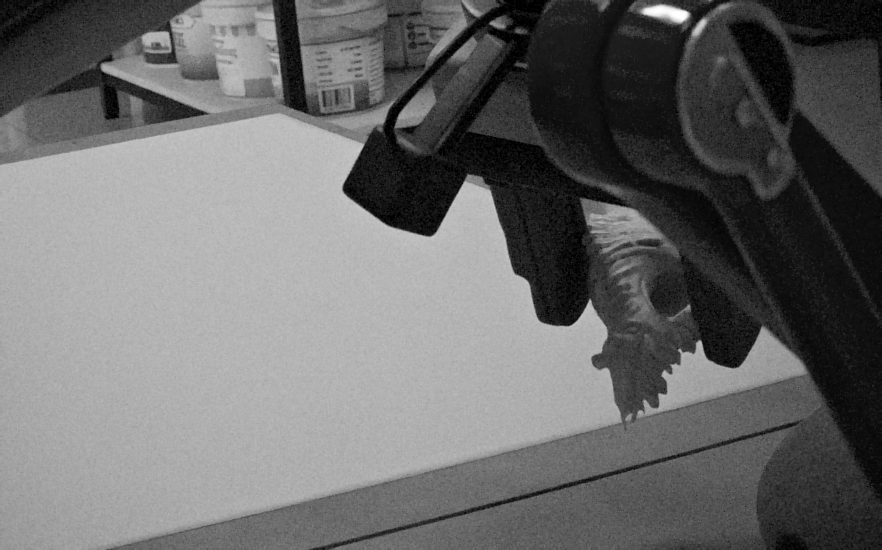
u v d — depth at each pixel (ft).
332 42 16.688
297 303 3.925
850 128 17.048
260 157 5.178
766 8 1.131
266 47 17.045
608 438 3.072
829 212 1.249
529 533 2.768
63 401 3.515
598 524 2.769
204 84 18.999
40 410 3.482
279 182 4.895
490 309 3.753
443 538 2.785
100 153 5.441
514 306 3.754
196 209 4.729
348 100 16.836
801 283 1.182
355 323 3.763
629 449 3.019
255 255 4.290
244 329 3.802
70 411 3.461
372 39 16.868
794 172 1.167
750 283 1.227
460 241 4.219
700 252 1.222
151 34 20.078
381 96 17.070
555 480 2.938
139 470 3.158
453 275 3.989
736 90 1.117
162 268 4.272
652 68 1.101
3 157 5.540
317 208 4.614
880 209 1.276
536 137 2.391
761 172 1.135
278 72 16.943
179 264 4.288
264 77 17.850
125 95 22.100
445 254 4.138
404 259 4.136
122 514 2.991
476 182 4.687
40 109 21.887
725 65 1.106
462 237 4.246
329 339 3.689
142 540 2.889
